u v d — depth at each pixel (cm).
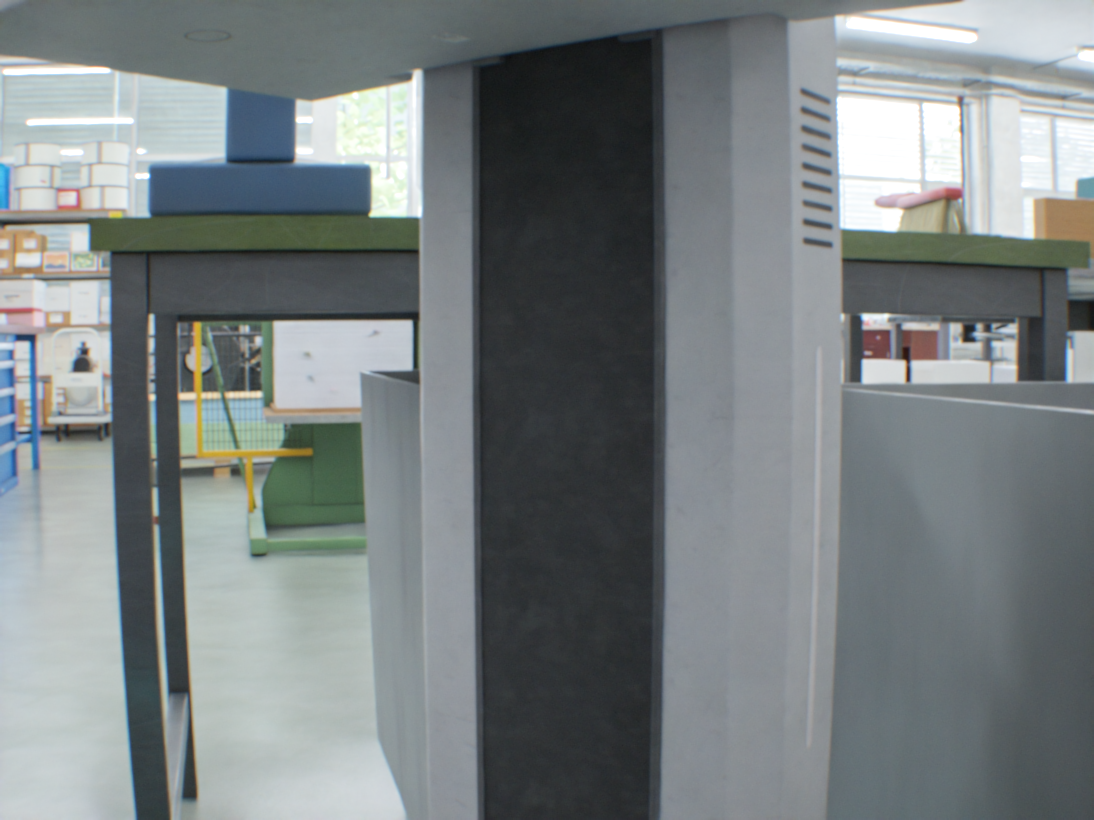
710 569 70.9
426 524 84.1
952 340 1346.5
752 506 70.0
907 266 146.3
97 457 798.1
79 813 190.0
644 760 74.2
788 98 68.8
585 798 77.1
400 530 157.0
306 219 126.8
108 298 995.3
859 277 144.8
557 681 78.0
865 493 121.2
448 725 83.9
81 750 221.5
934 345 1092.7
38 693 257.4
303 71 80.7
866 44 1316.2
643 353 72.8
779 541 70.3
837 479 75.3
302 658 295.8
